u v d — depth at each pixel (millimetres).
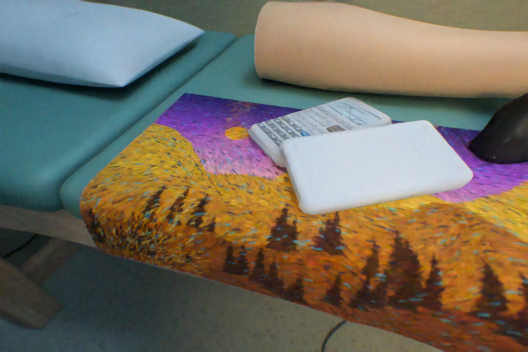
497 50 344
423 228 239
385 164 271
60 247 828
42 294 796
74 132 348
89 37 413
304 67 405
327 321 838
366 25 364
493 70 351
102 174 287
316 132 320
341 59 381
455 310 213
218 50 632
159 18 534
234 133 351
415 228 238
